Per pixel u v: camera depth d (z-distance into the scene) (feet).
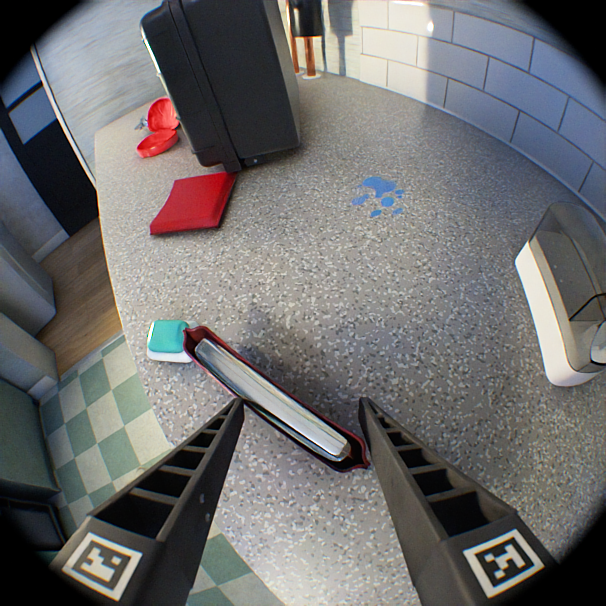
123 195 1.139
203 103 0.755
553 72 0.631
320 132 1.235
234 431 0.319
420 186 0.955
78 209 5.680
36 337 4.346
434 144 1.138
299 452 0.538
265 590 2.099
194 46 0.576
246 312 0.730
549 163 1.009
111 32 1.379
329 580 0.371
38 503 2.077
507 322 0.640
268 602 1.984
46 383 3.570
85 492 2.731
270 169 1.077
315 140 1.190
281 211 0.926
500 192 0.930
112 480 2.898
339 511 0.461
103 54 1.523
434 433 0.526
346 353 0.648
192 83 0.687
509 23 0.624
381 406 0.574
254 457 0.537
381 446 0.260
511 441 0.479
